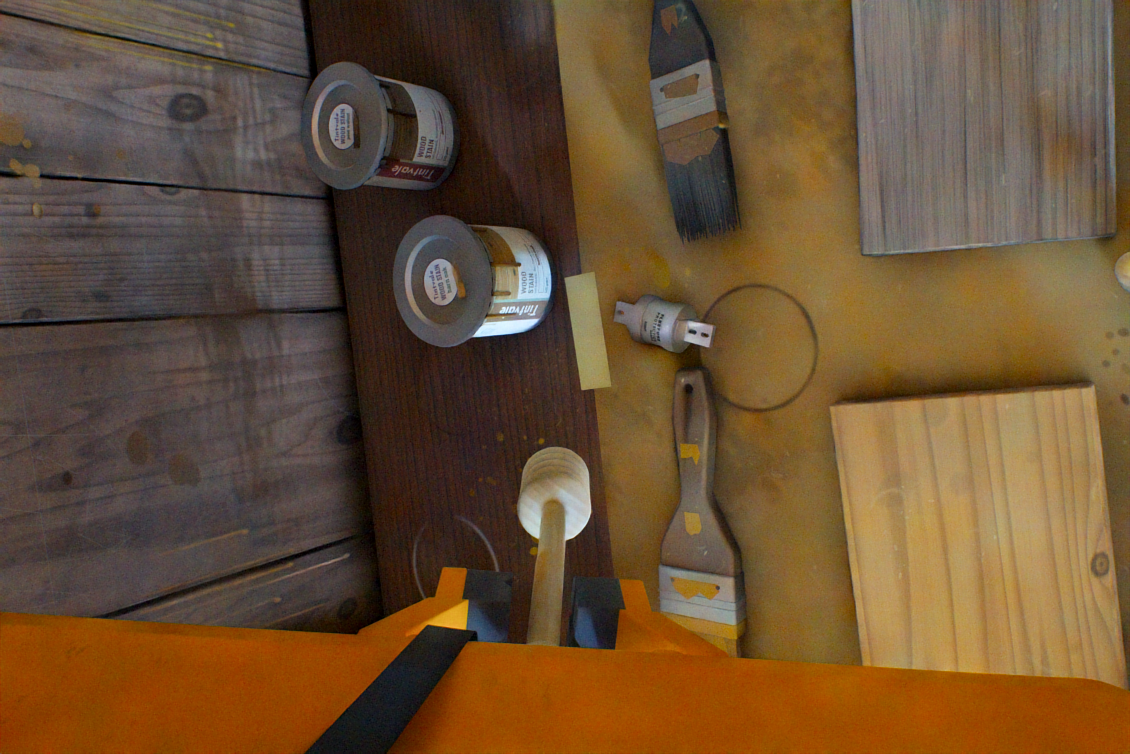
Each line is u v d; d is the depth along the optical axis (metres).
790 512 0.491
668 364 0.526
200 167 0.610
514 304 0.537
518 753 0.106
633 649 0.163
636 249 0.530
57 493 0.523
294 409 0.661
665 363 0.527
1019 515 0.405
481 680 0.121
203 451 0.600
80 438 0.535
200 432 0.599
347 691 0.115
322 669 0.120
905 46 0.412
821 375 0.472
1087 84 0.371
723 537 0.502
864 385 0.459
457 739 0.108
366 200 0.664
